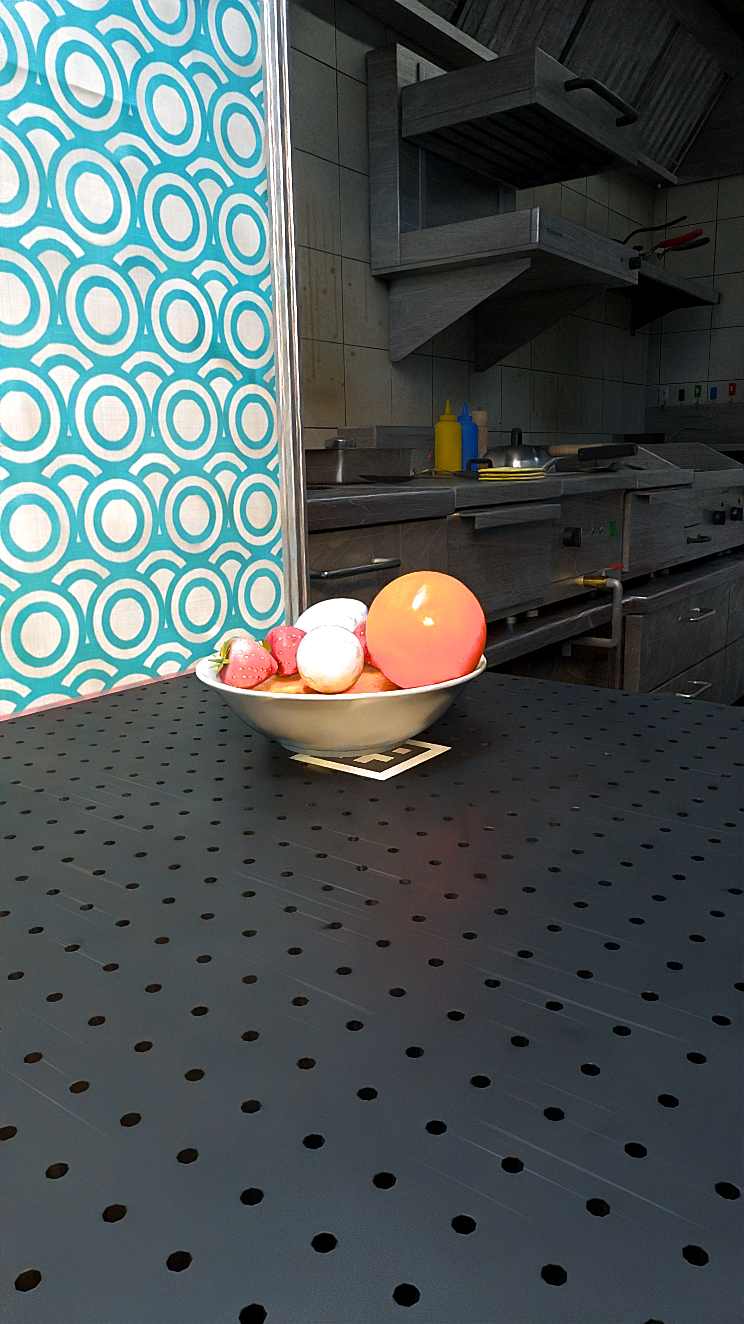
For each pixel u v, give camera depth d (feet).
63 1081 0.972
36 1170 0.850
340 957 1.202
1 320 2.235
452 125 6.967
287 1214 0.794
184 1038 1.040
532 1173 0.834
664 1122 0.894
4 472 2.285
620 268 7.913
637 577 8.172
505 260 7.105
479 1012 1.077
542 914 1.303
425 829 1.609
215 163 2.699
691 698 7.924
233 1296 0.717
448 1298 0.712
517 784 1.820
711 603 8.536
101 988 1.143
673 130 11.324
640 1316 0.693
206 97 2.647
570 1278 0.727
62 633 2.467
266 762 1.985
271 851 1.533
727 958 1.180
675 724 2.197
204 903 1.357
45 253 2.307
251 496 2.963
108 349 2.482
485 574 5.326
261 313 2.909
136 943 1.248
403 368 8.115
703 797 1.730
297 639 2.155
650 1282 0.722
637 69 9.980
